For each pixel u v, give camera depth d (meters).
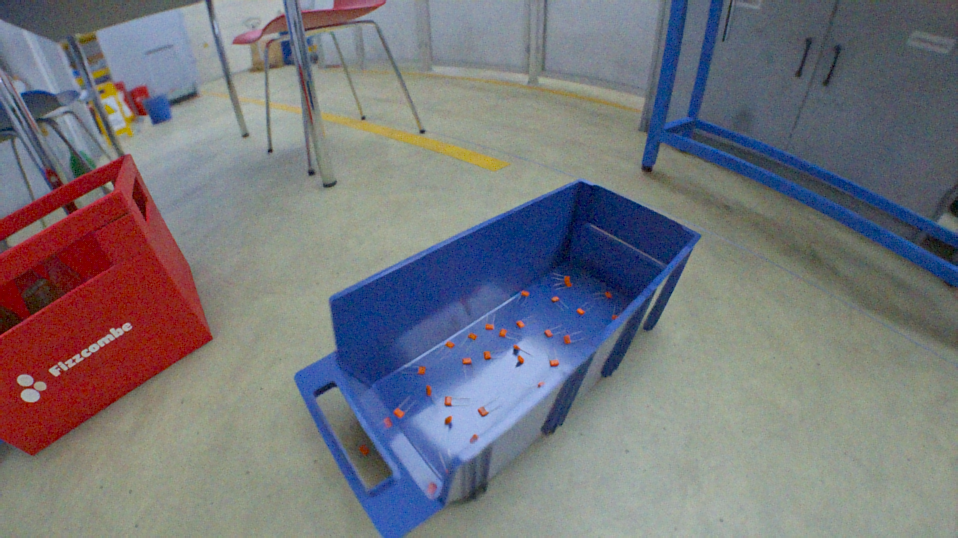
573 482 0.329
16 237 0.986
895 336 0.397
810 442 0.305
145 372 0.426
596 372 0.375
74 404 0.344
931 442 0.248
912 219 0.522
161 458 0.341
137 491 0.301
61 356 0.314
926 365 0.337
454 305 0.462
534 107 1.519
